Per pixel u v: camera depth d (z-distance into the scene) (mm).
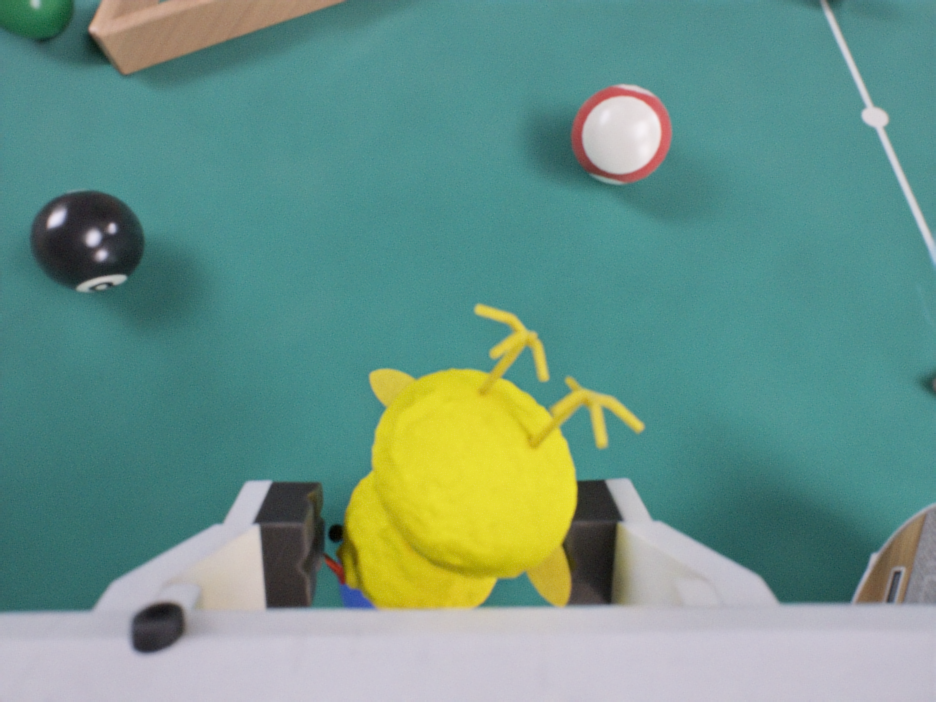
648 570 109
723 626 78
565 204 349
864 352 309
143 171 367
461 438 102
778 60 387
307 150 369
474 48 398
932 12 400
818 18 401
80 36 414
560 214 346
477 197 352
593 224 343
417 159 364
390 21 410
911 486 283
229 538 109
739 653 74
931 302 319
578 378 308
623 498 122
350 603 234
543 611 82
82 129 381
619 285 328
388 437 106
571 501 109
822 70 383
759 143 362
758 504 281
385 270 335
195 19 383
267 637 76
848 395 300
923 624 79
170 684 70
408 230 345
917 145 358
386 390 125
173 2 376
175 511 288
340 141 371
